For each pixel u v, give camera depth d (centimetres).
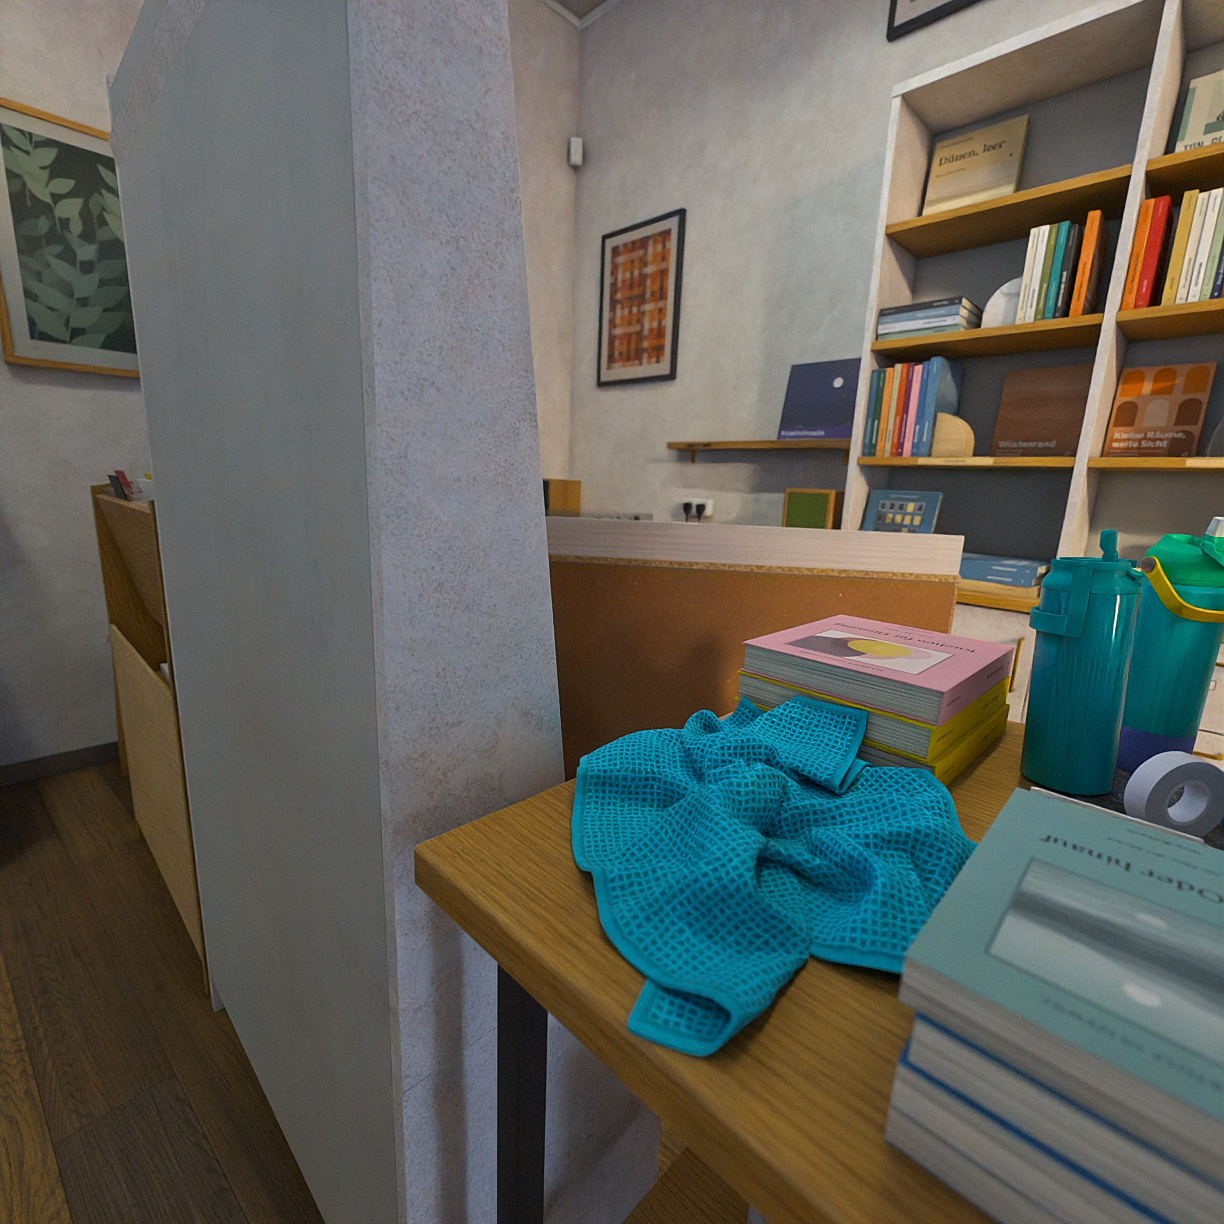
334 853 59.5
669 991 33.4
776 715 63.4
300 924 70.5
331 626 52.9
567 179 307.3
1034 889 29.6
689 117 261.3
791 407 241.1
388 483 44.0
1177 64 150.6
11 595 190.4
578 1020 33.8
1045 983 23.9
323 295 46.0
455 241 44.4
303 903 68.7
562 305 318.7
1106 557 54.9
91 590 203.9
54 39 176.3
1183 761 48.7
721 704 137.6
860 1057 30.2
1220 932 27.2
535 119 288.9
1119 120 167.5
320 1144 76.2
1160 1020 22.4
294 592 58.4
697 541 130.7
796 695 64.1
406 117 40.5
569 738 143.3
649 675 138.0
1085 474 160.9
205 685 89.6
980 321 189.2
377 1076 58.7
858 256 220.4
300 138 45.5
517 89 279.8
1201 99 153.6
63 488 194.6
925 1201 24.2
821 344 233.7
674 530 130.8
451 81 42.2
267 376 56.3
